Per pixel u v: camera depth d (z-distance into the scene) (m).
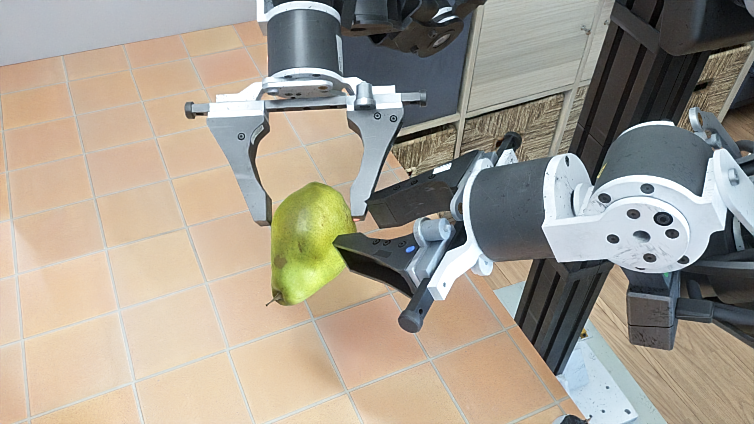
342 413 0.552
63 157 0.772
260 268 0.662
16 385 0.558
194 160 0.778
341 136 0.822
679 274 0.354
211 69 0.918
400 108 0.462
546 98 1.700
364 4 0.541
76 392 0.556
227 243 0.685
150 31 0.961
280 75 0.456
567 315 0.765
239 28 1.003
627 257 0.311
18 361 0.575
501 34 1.451
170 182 0.748
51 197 0.723
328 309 0.629
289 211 0.450
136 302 0.626
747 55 1.964
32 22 0.881
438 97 1.507
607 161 0.323
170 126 0.822
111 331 0.601
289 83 0.454
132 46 0.953
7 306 0.616
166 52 0.945
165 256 0.669
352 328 0.615
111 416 0.542
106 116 0.832
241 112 0.464
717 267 0.326
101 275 0.648
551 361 0.842
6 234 0.681
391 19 0.587
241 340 0.600
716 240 0.344
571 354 0.851
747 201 0.311
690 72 0.538
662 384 1.505
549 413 0.560
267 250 0.680
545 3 1.448
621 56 0.541
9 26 0.872
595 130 0.597
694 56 0.533
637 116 0.549
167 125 0.823
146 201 0.725
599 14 1.551
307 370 0.581
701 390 1.498
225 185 0.749
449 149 1.631
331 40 0.466
